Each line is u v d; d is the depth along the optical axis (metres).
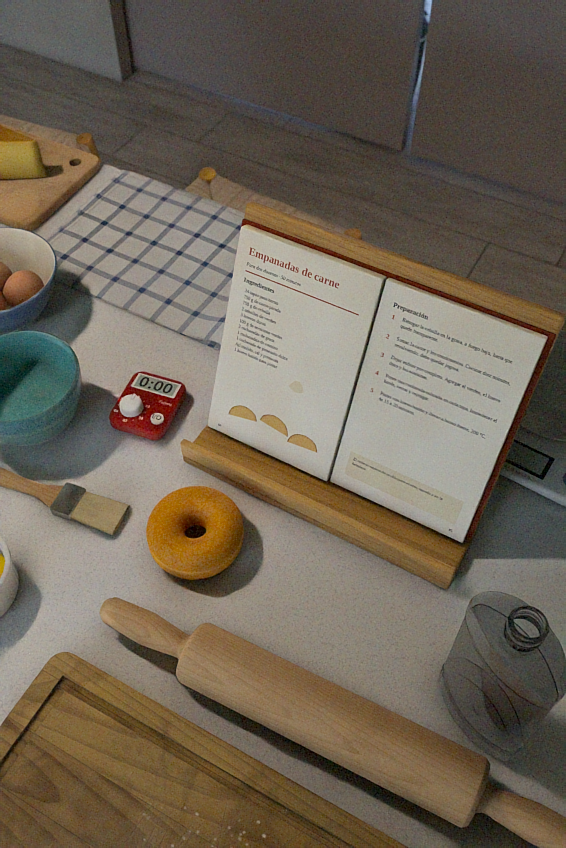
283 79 2.708
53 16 2.904
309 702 0.659
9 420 0.807
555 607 0.765
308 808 0.635
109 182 1.149
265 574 0.788
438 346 0.711
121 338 0.975
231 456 0.856
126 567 0.794
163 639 0.709
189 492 0.797
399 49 2.424
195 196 1.122
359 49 2.490
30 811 0.635
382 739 0.641
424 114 2.535
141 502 0.838
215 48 2.759
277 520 0.824
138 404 0.877
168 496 0.797
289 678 0.672
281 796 0.640
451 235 2.443
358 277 0.716
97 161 1.161
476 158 2.551
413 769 0.630
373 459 0.792
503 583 0.780
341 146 2.715
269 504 0.835
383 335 0.732
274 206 1.499
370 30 2.428
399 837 0.649
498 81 2.340
